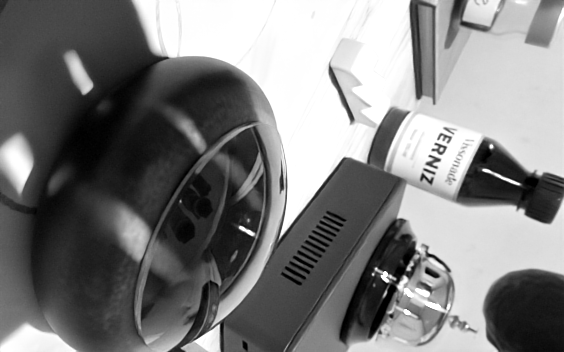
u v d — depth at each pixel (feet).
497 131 1.427
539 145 1.374
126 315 0.390
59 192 0.376
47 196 0.387
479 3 1.088
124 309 0.386
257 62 0.632
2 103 0.362
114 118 0.380
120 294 0.377
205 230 0.379
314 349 0.902
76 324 0.389
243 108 0.423
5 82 0.358
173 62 0.423
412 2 1.043
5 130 0.373
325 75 0.829
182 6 0.480
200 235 0.378
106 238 0.362
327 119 0.912
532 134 1.389
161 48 0.482
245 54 0.606
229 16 0.547
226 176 0.387
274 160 0.433
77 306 0.379
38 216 0.394
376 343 1.037
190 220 0.373
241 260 0.406
